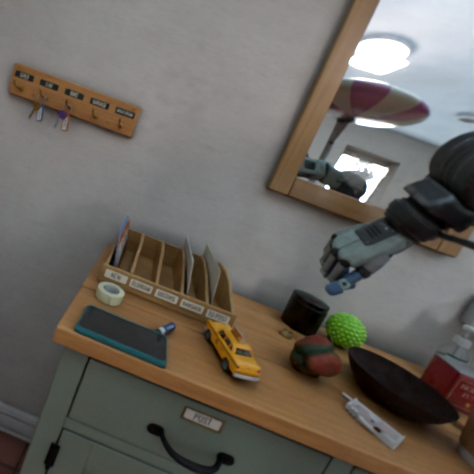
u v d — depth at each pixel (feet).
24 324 3.362
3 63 2.879
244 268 2.955
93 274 2.256
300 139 2.610
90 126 2.888
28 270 3.237
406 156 2.578
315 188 2.668
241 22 2.580
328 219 2.781
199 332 2.005
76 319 1.673
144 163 2.889
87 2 2.696
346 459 1.505
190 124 2.777
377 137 2.578
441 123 2.503
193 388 1.536
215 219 2.904
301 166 2.691
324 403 1.745
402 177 2.610
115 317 1.769
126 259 2.695
